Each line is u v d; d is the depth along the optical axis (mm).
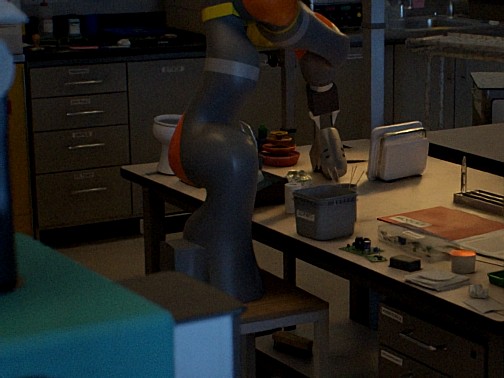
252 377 3949
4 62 1017
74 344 976
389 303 3255
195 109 3495
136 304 1032
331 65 3847
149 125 6515
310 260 3538
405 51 7292
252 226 3627
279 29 3604
